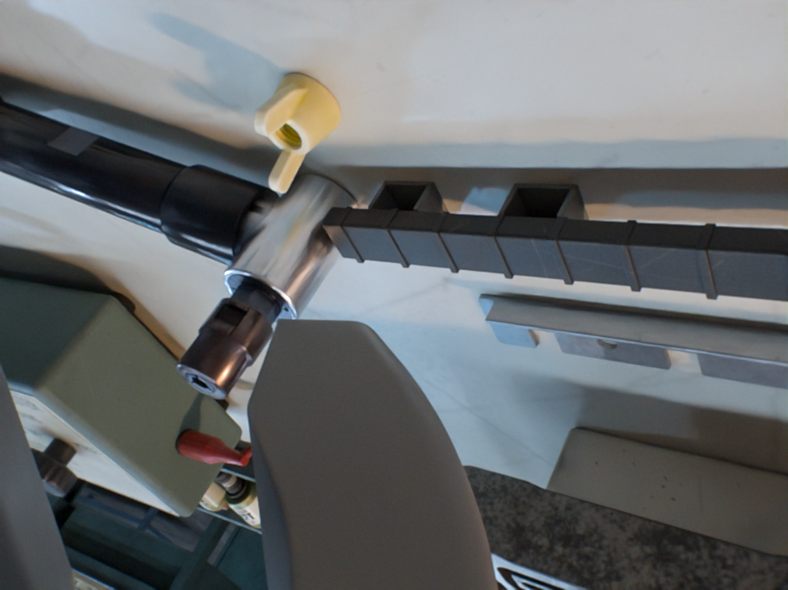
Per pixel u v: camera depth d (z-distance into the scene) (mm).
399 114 231
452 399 363
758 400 259
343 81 231
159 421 466
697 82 179
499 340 299
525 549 285
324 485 81
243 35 236
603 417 312
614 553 272
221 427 505
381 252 253
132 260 410
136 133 309
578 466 315
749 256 183
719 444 289
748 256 183
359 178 264
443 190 248
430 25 201
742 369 247
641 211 217
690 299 236
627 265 203
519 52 194
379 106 232
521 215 233
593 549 276
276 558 93
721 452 293
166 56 262
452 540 74
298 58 233
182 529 7305
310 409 93
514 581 307
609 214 223
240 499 620
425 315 315
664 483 297
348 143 252
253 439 91
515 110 209
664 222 216
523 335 289
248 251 258
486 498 301
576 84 194
